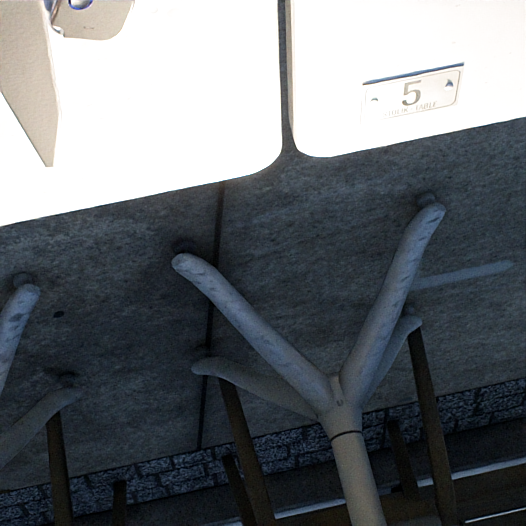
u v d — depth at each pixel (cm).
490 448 345.6
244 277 238.3
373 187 219.2
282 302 251.6
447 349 293.3
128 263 223.6
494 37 62.5
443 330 282.7
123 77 58.7
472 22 61.0
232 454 322.9
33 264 216.6
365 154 208.9
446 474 264.3
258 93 62.2
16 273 218.0
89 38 54.8
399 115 66.7
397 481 342.0
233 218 217.9
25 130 16.6
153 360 262.3
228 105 62.6
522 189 232.0
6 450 236.3
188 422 297.6
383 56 61.8
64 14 53.1
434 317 275.1
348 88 63.6
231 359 270.8
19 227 205.1
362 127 67.1
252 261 233.4
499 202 234.5
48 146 17.2
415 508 258.2
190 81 60.1
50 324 237.7
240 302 221.8
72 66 57.2
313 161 207.2
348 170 212.2
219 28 57.1
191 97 61.3
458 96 66.3
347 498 221.3
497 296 272.6
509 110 68.8
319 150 68.1
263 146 66.5
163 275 230.5
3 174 63.5
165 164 66.0
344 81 63.0
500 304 276.9
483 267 258.0
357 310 262.9
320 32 59.0
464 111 67.9
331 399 226.9
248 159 67.3
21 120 16.4
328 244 234.1
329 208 222.2
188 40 57.4
